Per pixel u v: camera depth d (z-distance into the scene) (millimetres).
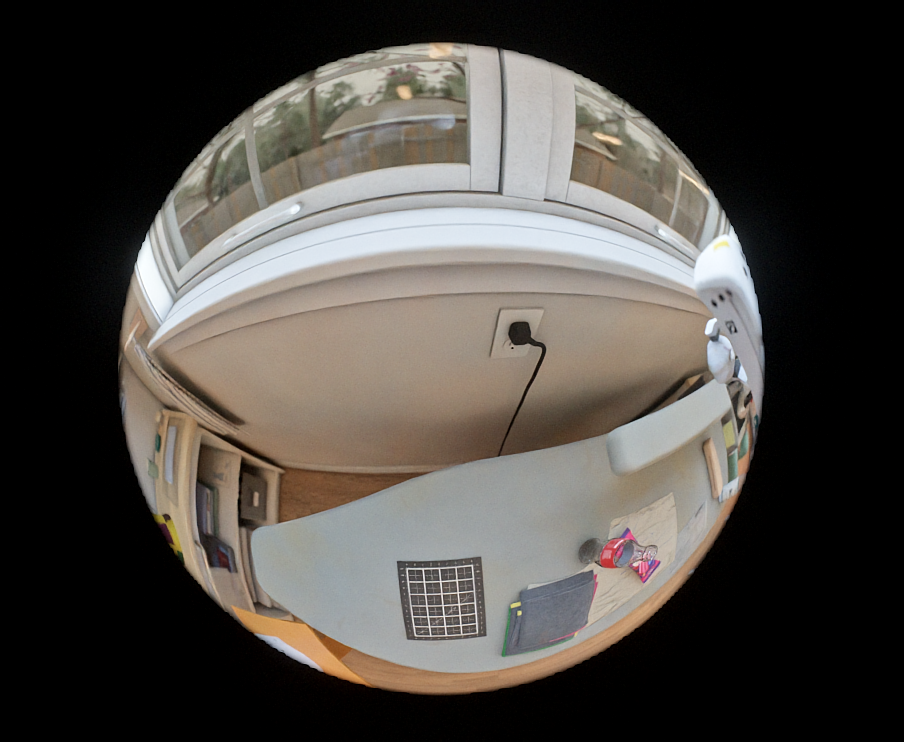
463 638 176
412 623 200
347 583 242
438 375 450
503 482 347
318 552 270
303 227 239
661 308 309
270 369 388
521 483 344
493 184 230
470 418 647
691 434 192
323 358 378
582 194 223
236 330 287
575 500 315
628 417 947
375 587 243
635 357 455
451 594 238
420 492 343
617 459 211
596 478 331
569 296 300
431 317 325
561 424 808
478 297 300
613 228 252
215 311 187
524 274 254
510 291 276
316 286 242
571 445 375
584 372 490
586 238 211
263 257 216
